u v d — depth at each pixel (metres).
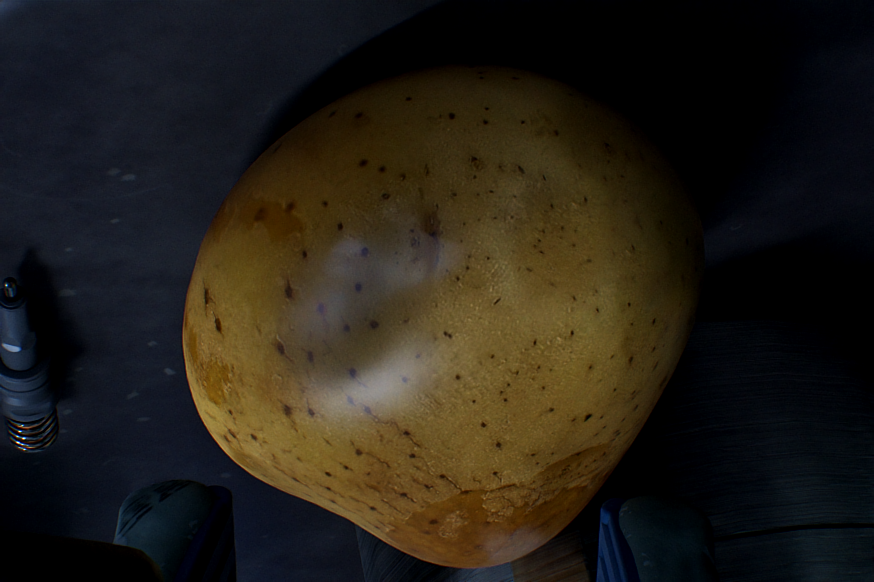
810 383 0.351
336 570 0.440
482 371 0.262
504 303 0.258
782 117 0.318
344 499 0.283
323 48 0.280
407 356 0.262
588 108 0.269
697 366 0.347
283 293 0.266
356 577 0.445
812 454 0.341
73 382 0.346
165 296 0.328
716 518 0.331
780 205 0.342
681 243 0.268
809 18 0.297
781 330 0.356
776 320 0.356
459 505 0.280
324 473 0.278
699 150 0.322
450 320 0.259
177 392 0.357
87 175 0.295
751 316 0.361
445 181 0.259
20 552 0.085
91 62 0.273
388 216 0.260
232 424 0.282
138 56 0.273
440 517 0.282
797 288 0.369
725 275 0.359
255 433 0.279
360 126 0.267
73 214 0.303
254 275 0.269
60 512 0.388
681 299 0.269
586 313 0.260
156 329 0.336
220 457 0.382
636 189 0.264
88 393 0.351
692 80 0.304
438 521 0.283
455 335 0.260
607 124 0.268
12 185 0.293
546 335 0.260
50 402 0.330
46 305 0.323
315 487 0.283
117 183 0.298
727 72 0.304
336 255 0.262
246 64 0.280
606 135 0.266
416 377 0.263
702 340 0.350
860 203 0.347
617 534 0.228
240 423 0.280
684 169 0.326
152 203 0.304
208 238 0.281
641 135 0.273
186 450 0.376
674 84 0.304
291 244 0.266
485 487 0.277
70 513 0.390
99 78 0.276
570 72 0.296
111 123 0.285
